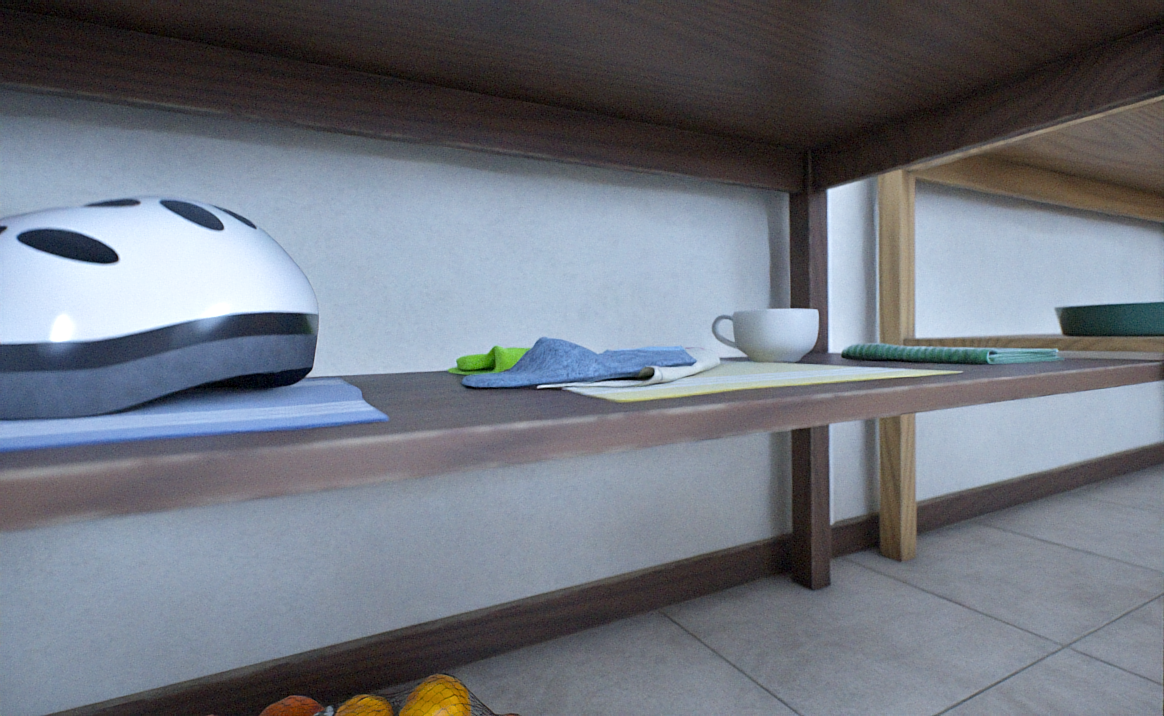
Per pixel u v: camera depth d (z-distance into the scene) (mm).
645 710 697
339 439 231
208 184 656
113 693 624
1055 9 563
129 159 622
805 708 694
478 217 802
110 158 615
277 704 559
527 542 844
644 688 740
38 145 588
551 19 563
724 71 683
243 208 672
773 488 1071
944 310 1306
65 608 604
